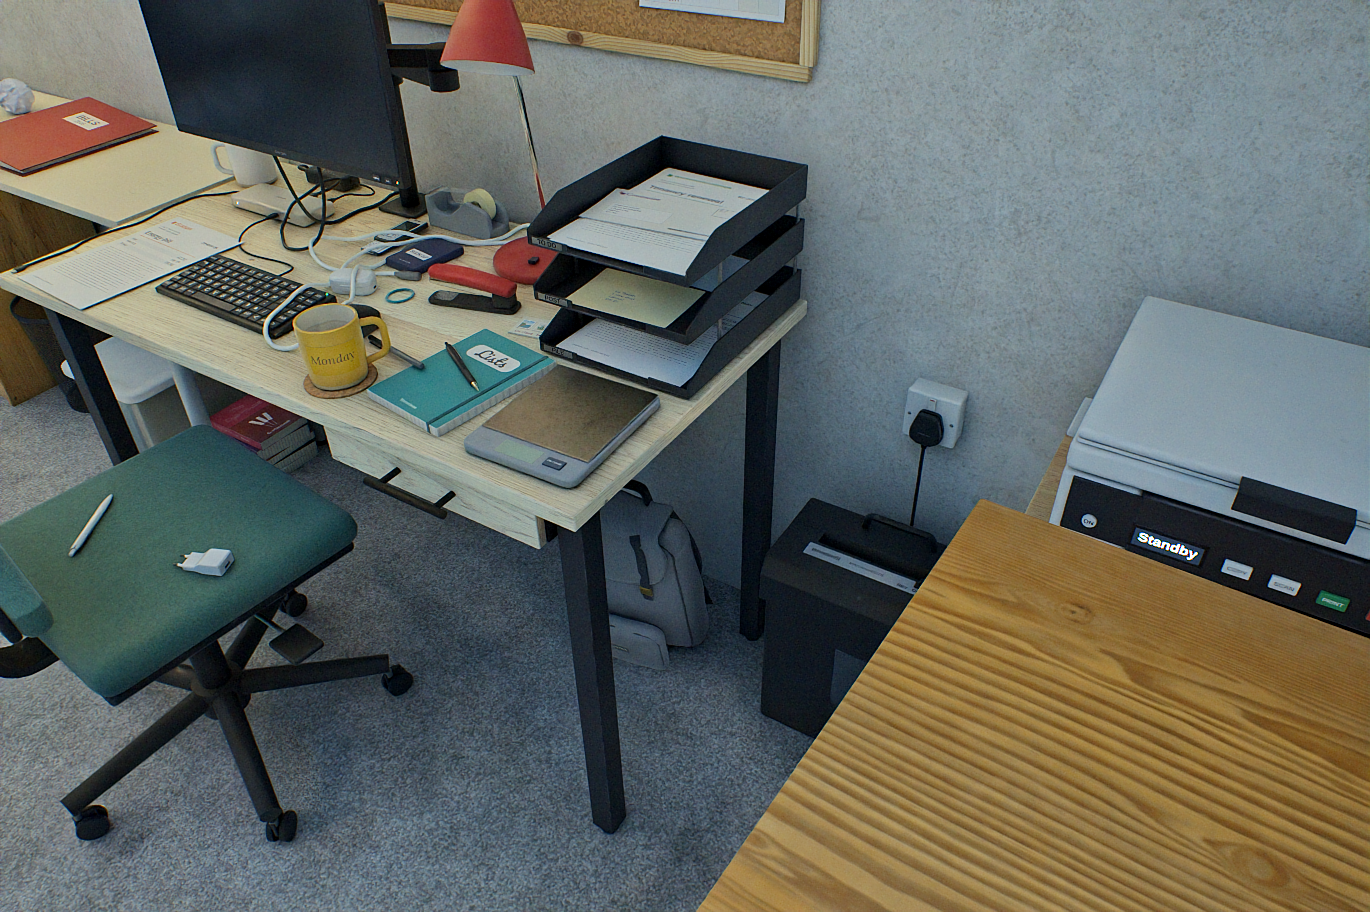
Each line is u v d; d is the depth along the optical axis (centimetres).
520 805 165.2
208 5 146.7
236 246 171.2
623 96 157.2
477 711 181.0
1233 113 113.8
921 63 129.8
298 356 141.2
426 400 129.3
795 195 139.9
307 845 159.2
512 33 129.4
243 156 188.3
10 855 157.5
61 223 258.9
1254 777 54.7
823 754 56.3
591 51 155.9
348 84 139.8
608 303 134.3
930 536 156.7
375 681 186.7
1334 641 62.8
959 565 68.8
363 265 159.3
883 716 58.4
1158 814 53.0
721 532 199.7
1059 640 63.1
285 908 150.6
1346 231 114.0
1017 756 56.1
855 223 147.4
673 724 178.4
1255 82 111.0
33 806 164.8
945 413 151.7
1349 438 98.5
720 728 177.7
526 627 197.7
